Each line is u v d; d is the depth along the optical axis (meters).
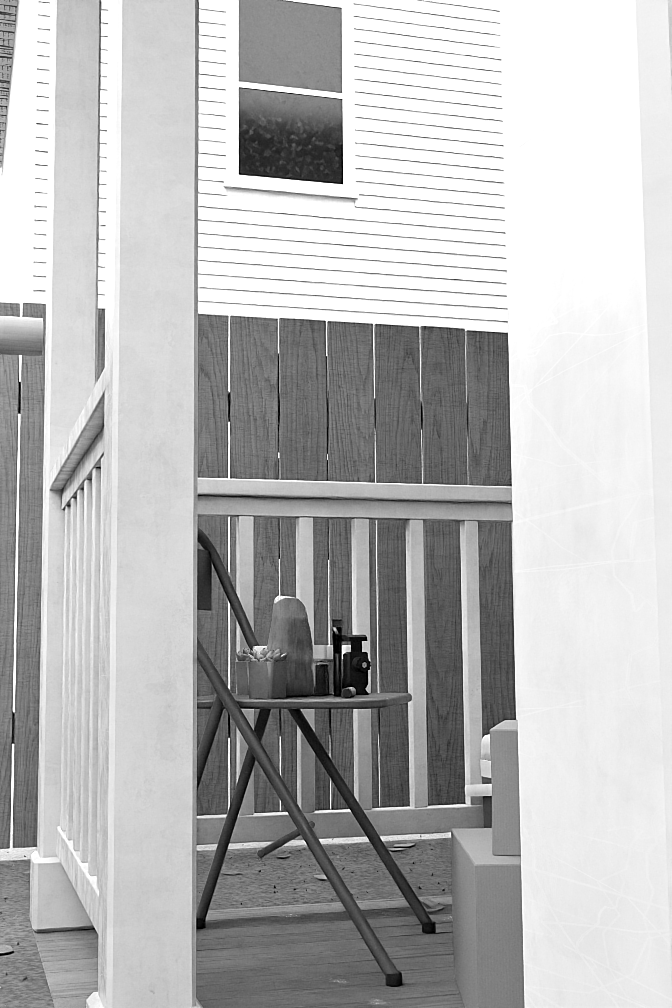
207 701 2.264
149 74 1.577
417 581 2.886
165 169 1.569
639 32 0.347
